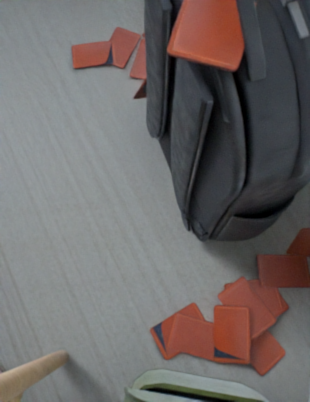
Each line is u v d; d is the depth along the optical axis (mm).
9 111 826
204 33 327
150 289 718
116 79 848
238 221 551
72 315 705
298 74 341
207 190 501
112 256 736
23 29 888
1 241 745
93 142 805
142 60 853
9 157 795
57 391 668
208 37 326
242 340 669
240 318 675
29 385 487
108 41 871
